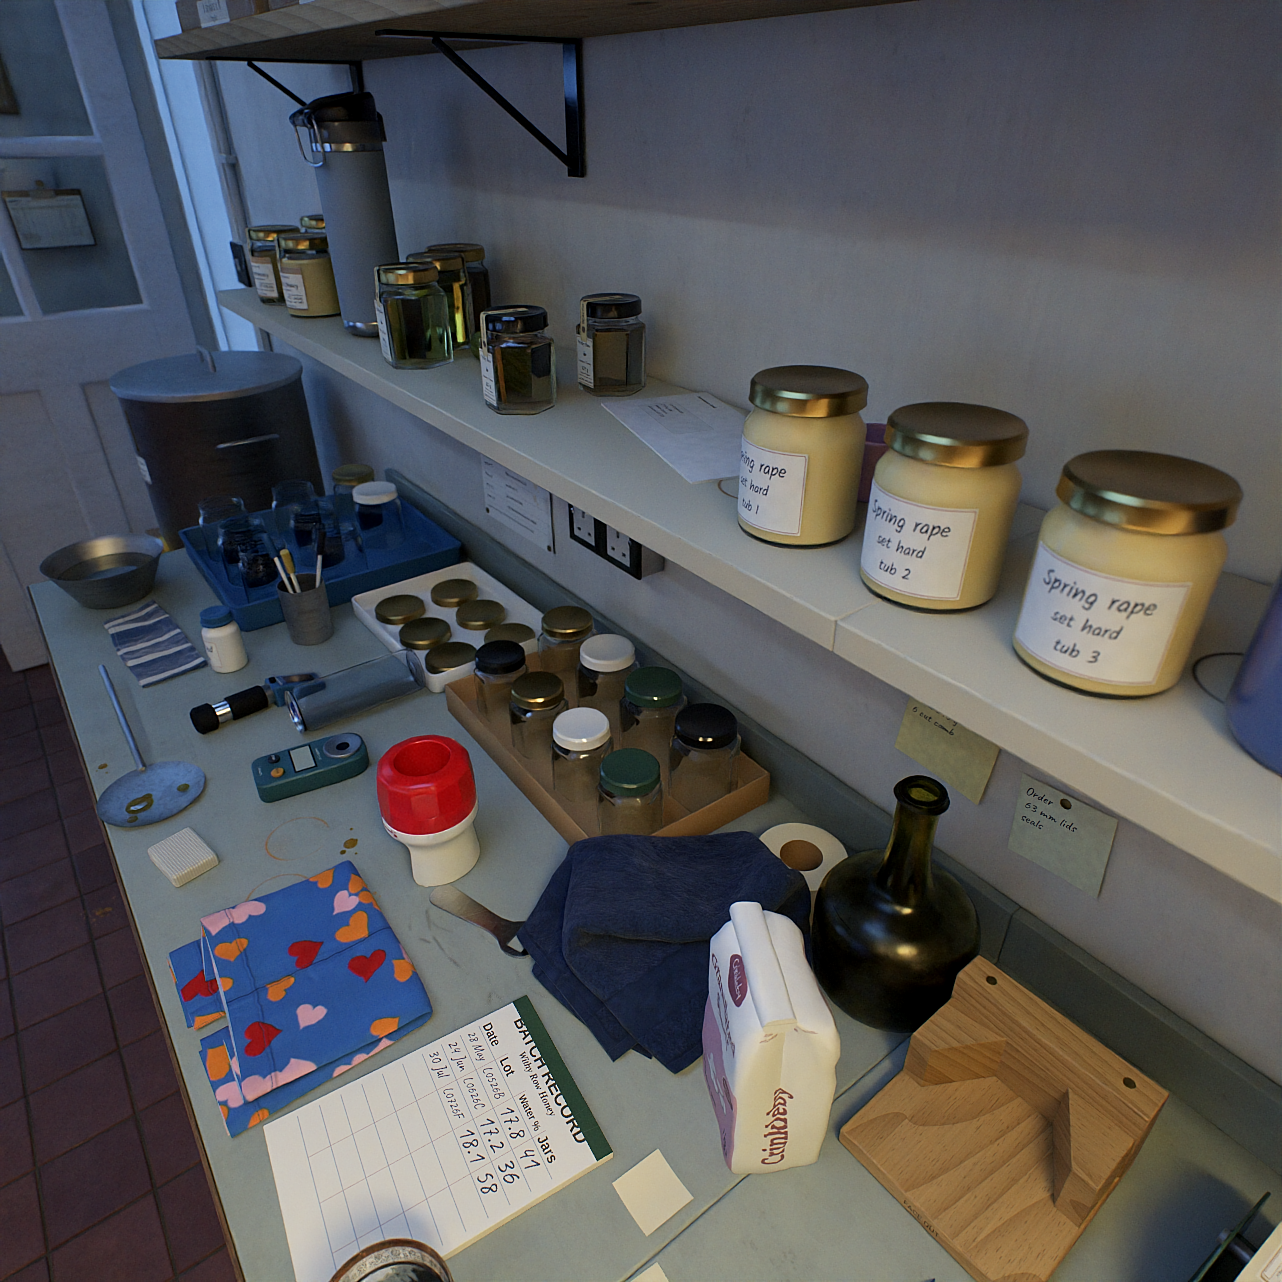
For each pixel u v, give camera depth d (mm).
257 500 1677
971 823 760
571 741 886
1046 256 557
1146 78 484
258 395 1605
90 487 2680
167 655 1182
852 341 699
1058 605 402
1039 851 705
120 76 2315
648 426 764
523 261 1059
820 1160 619
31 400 2516
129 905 822
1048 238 552
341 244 1016
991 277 590
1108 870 664
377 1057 687
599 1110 650
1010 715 404
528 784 926
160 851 857
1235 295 482
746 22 686
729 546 558
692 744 872
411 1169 608
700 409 807
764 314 767
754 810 926
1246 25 444
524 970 755
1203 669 433
